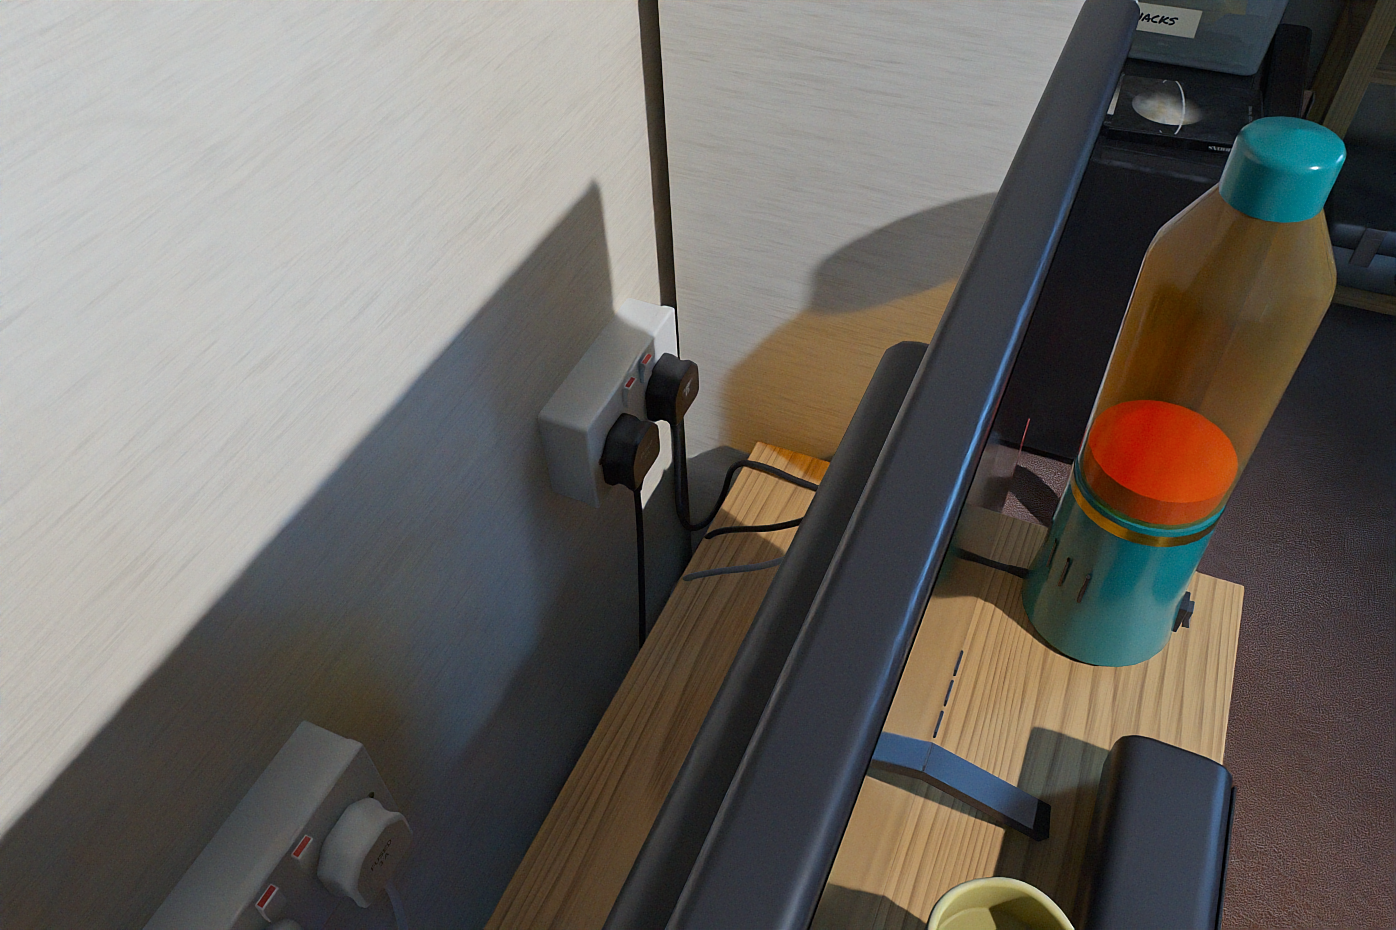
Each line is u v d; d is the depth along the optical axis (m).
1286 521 1.477
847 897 0.270
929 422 0.256
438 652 0.705
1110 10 0.399
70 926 0.465
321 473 0.536
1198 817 0.617
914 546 0.230
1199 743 0.714
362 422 0.556
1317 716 1.273
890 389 0.446
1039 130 0.344
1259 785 1.217
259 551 0.509
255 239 0.450
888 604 0.220
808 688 0.207
